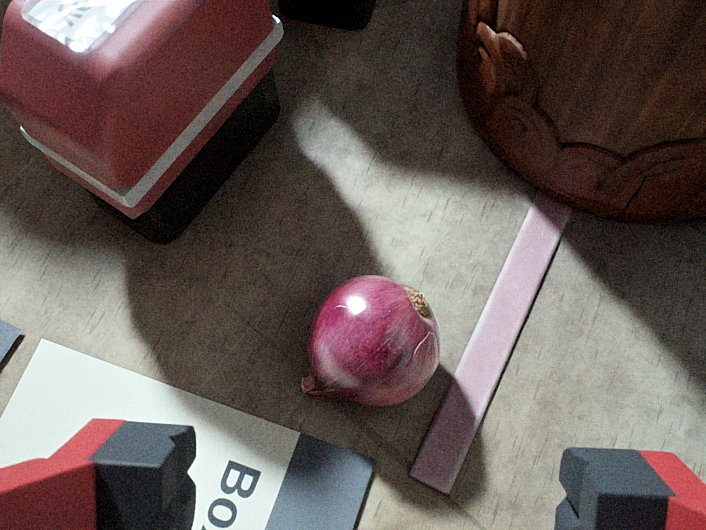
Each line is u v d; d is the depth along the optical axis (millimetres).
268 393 208
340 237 225
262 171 235
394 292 185
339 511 194
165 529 94
